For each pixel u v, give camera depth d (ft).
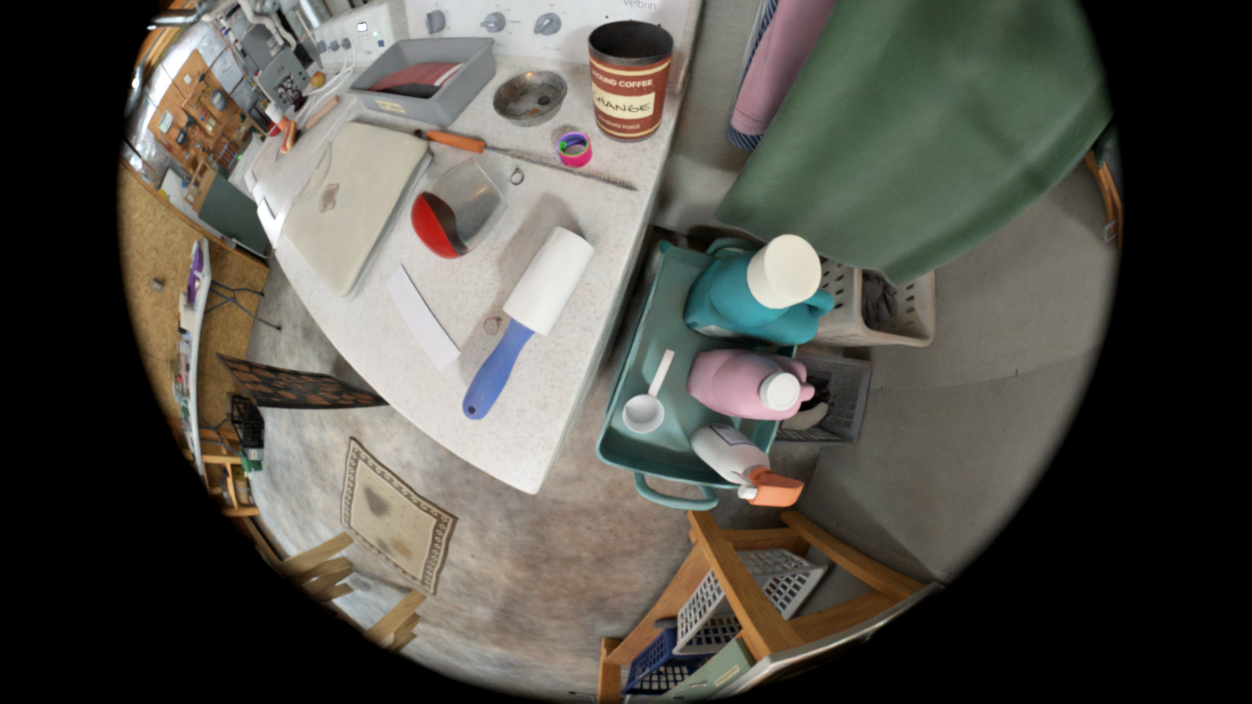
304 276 0.912
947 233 0.721
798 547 1.289
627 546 1.976
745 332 1.149
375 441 2.394
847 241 1.071
